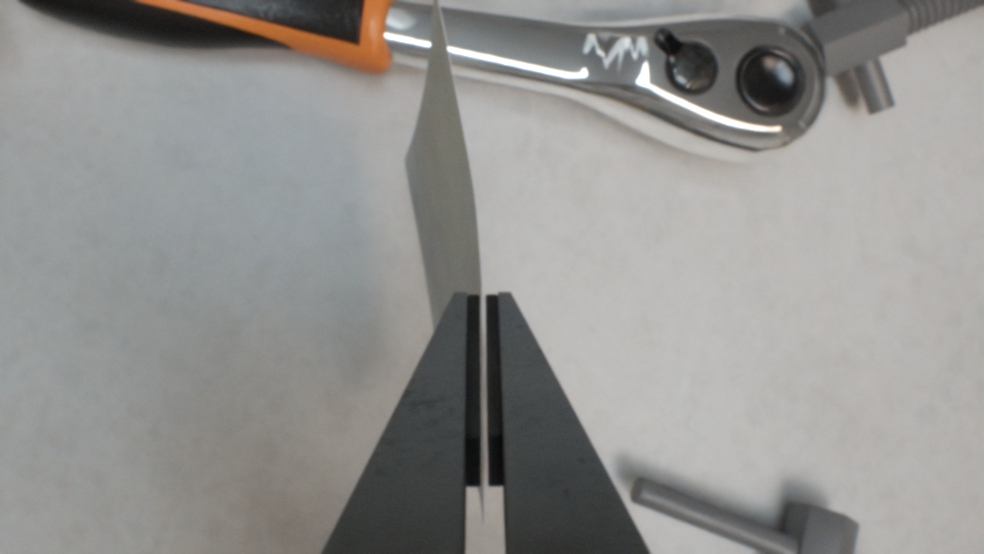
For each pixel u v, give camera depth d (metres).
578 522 0.092
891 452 0.302
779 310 0.293
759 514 0.292
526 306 0.276
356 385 0.265
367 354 0.266
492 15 0.244
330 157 0.263
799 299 0.295
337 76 0.263
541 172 0.276
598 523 0.092
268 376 0.260
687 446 0.287
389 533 0.091
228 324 0.257
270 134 0.260
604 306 0.281
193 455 0.256
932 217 0.305
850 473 0.299
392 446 0.102
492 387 0.113
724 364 0.289
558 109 0.277
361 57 0.239
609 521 0.092
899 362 0.303
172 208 0.254
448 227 0.177
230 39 0.238
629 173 0.282
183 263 0.255
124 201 0.251
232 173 0.257
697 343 0.287
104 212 0.250
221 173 0.257
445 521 0.092
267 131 0.259
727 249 0.289
